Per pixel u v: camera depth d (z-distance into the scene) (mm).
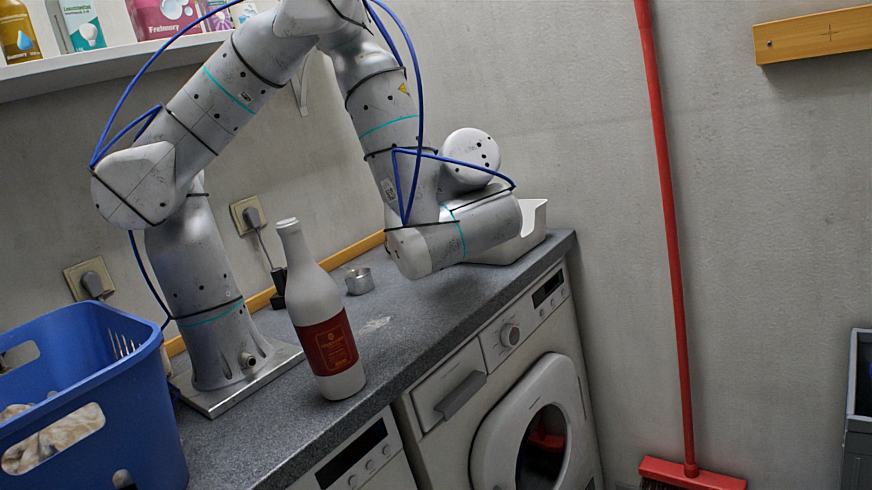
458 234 787
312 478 752
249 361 866
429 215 773
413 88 1412
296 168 1392
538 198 1291
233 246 1258
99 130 1020
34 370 797
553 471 1244
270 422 754
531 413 1107
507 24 1161
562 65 1117
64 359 832
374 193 1604
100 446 526
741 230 1006
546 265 1148
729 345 1110
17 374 777
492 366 1059
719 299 1088
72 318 842
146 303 1101
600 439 1465
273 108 1334
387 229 790
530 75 1175
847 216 871
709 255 1067
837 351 963
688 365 1160
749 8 851
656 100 987
